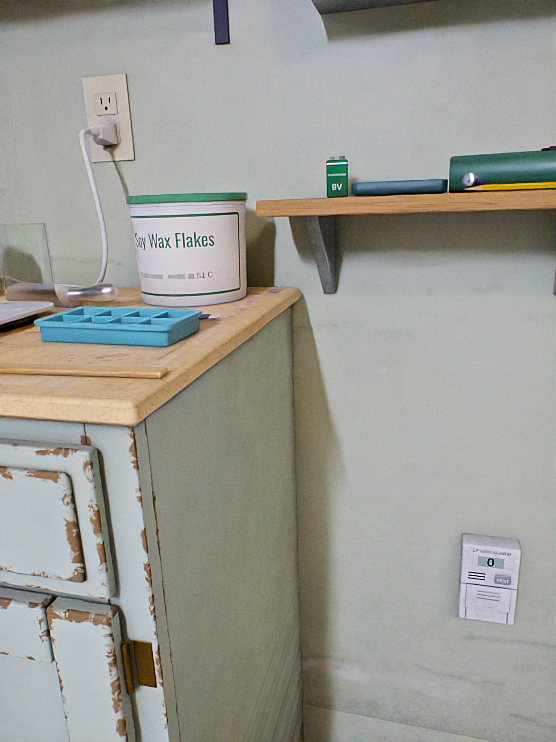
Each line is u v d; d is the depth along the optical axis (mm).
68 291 688
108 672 430
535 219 712
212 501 539
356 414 849
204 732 543
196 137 792
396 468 857
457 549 869
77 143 839
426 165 727
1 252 926
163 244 657
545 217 709
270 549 757
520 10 655
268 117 760
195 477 496
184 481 474
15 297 706
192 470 489
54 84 823
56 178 864
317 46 720
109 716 444
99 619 419
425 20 682
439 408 813
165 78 780
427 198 598
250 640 682
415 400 819
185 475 475
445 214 738
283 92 746
